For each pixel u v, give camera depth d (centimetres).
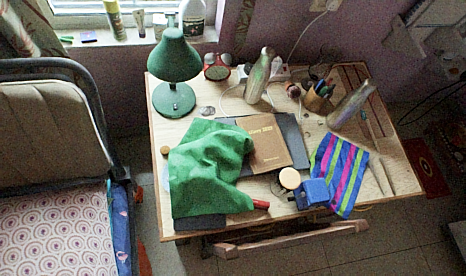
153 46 107.0
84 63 108.2
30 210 87.2
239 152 92.8
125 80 121.8
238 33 103.8
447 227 164.2
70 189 96.9
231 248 67.0
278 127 101.0
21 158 85.2
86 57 105.6
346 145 106.8
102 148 92.3
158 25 100.3
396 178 104.5
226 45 113.8
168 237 84.6
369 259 159.7
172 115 99.2
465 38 134.0
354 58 138.9
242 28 101.9
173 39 62.5
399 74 161.8
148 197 155.1
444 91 195.2
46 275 80.8
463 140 186.3
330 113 104.9
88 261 88.2
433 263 164.4
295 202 94.9
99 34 103.8
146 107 143.9
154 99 100.5
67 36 99.5
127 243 104.6
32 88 73.2
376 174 102.6
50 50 92.0
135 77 121.2
